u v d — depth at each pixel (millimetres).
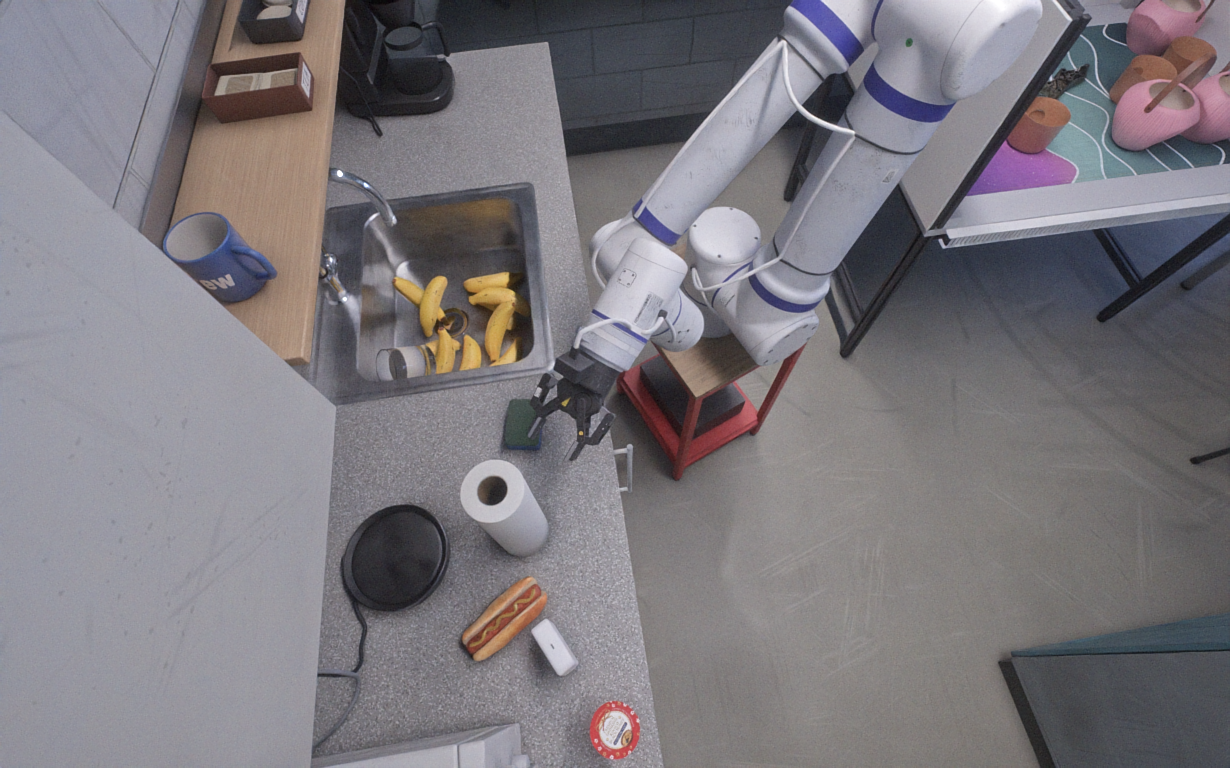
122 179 808
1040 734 1615
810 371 2212
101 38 807
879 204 954
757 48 2410
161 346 410
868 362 2224
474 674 960
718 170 946
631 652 970
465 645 980
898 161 874
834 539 1928
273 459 530
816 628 1808
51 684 297
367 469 1123
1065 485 1995
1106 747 1387
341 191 1453
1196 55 1768
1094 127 1730
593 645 976
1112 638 1534
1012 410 2123
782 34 869
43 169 336
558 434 1148
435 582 1005
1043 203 1603
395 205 1425
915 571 1878
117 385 366
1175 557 1882
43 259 328
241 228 871
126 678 342
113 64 823
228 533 452
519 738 895
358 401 1188
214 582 428
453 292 1513
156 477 387
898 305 2338
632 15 2208
